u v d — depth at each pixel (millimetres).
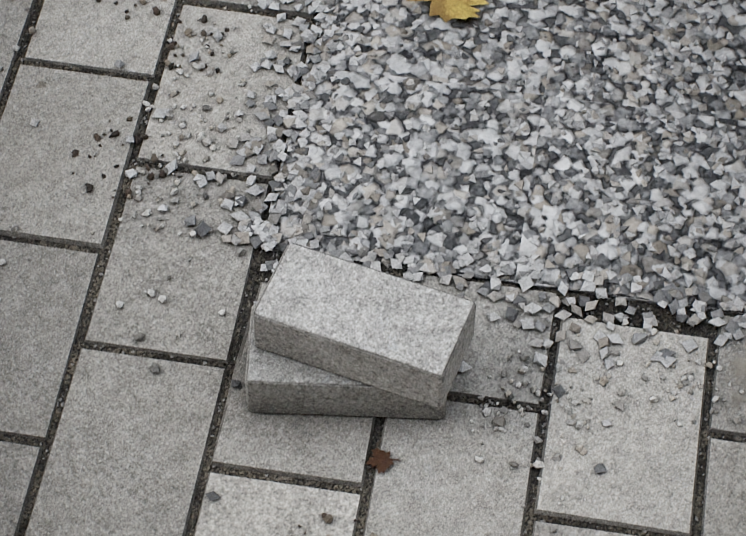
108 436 2094
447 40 2384
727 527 2037
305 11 2422
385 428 2100
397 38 2386
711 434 2101
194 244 2233
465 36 2388
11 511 2045
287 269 2065
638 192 2259
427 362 2003
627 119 2317
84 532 2032
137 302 2189
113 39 2400
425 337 2019
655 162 2283
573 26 2397
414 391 2032
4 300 2190
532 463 2075
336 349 2026
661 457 2081
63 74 2366
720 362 2146
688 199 2253
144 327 2171
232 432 2097
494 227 2233
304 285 2054
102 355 2150
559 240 2225
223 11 2424
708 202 2252
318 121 2322
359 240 2231
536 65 2363
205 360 2152
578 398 2120
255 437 2094
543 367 2139
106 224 2245
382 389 2061
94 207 2258
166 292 2197
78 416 2107
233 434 2096
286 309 2038
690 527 2037
